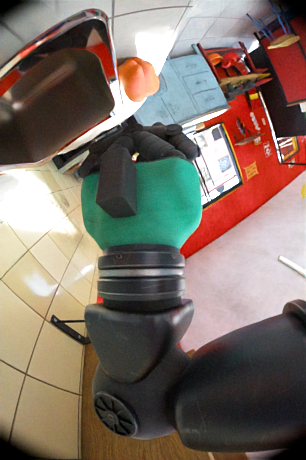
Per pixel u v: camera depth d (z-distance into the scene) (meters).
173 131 0.106
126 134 0.114
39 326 0.277
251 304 1.322
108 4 0.062
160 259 0.079
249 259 1.809
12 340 0.191
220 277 1.844
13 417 0.083
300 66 0.751
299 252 1.407
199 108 1.299
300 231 1.609
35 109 0.152
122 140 0.112
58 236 0.602
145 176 0.087
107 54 0.065
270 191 2.504
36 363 0.203
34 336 0.246
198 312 1.589
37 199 0.568
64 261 0.550
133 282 0.073
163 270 0.078
